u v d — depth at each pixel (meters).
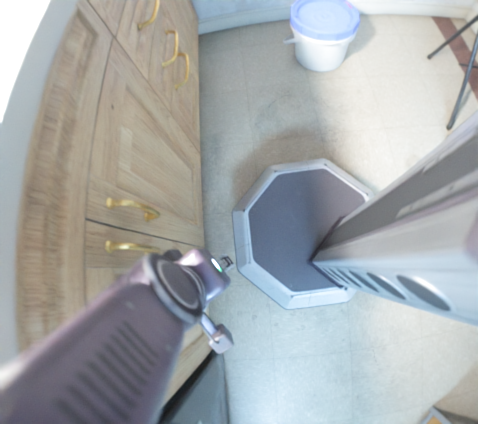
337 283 0.678
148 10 0.593
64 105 0.304
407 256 0.159
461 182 0.128
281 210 0.763
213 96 1.201
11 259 0.170
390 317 0.858
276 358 0.899
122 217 0.434
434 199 0.156
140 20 0.542
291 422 0.826
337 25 0.910
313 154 1.052
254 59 1.215
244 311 0.961
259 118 1.131
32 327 0.222
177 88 0.786
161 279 0.172
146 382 0.091
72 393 0.059
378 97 1.059
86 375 0.069
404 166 0.973
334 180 0.755
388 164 0.987
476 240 0.087
